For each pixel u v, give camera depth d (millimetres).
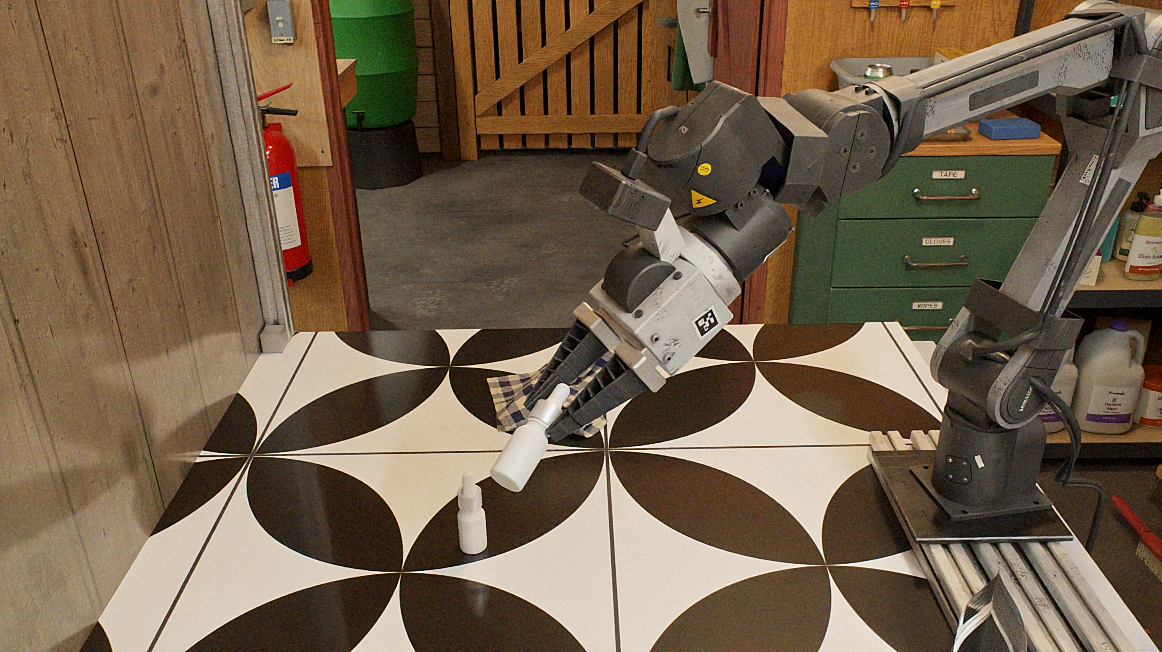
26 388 714
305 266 2557
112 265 849
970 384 824
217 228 1098
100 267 828
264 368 1206
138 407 895
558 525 918
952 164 2112
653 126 609
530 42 4904
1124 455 2486
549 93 5018
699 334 657
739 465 1002
